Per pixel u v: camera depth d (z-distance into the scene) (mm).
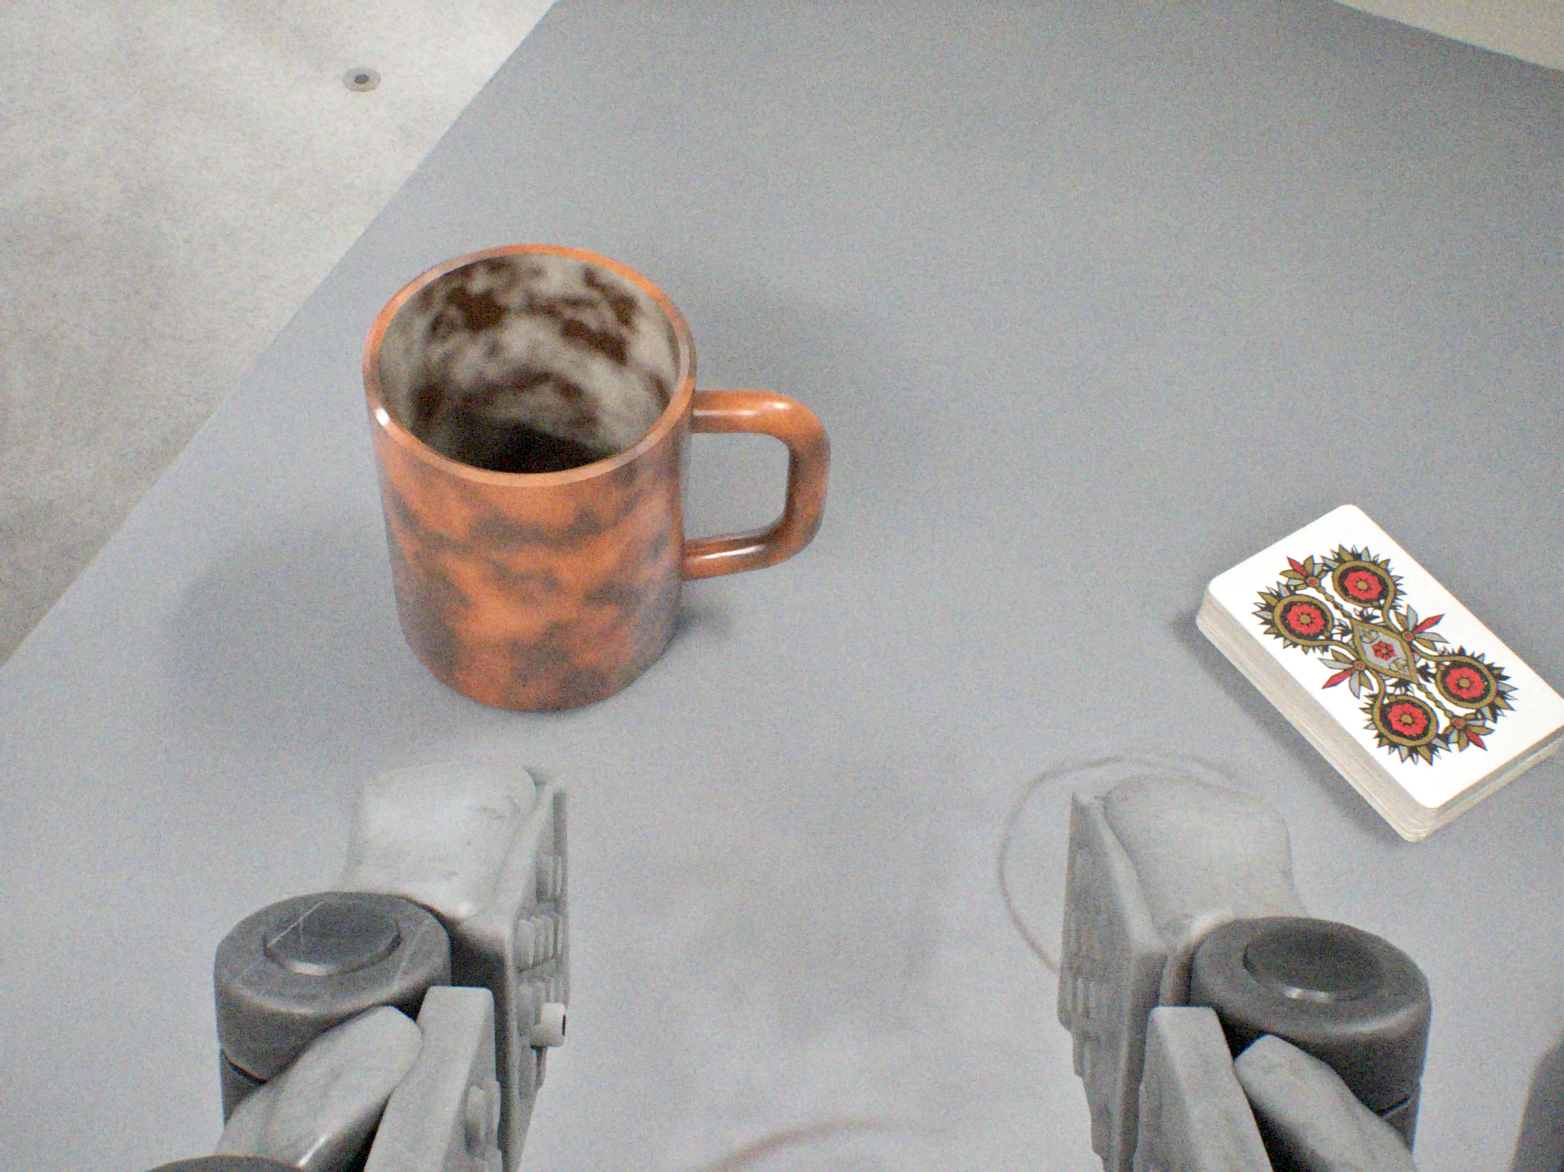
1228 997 124
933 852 597
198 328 1715
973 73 795
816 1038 562
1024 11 818
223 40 1924
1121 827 143
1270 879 139
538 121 768
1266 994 124
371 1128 114
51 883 578
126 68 1895
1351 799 614
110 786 597
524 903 136
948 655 637
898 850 597
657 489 567
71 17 1933
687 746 614
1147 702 631
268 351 697
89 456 1632
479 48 1934
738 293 722
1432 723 611
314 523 655
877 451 684
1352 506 658
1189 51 809
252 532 652
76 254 1758
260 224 1788
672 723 618
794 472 596
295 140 1851
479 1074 121
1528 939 590
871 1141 546
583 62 788
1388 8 904
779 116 776
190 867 583
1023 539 665
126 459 1632
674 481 575
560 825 150
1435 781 600
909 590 651
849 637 640
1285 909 135
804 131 772
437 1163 110
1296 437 696
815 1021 565
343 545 651
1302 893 595
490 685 607
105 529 1591
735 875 590
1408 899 596
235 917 575
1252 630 628
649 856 592
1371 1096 123
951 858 596
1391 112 794
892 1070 558
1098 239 746
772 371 702
